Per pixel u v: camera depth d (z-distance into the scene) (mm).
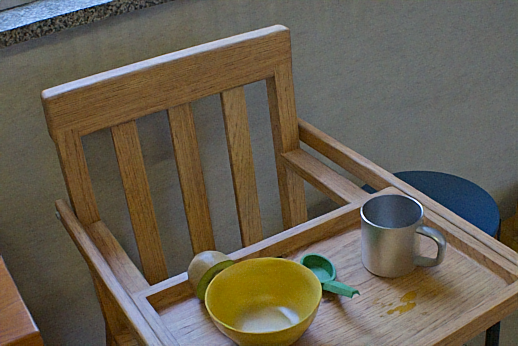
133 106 894
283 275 709
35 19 909
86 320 1181
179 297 751
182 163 976
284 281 709
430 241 806
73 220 862
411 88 1417
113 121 887
